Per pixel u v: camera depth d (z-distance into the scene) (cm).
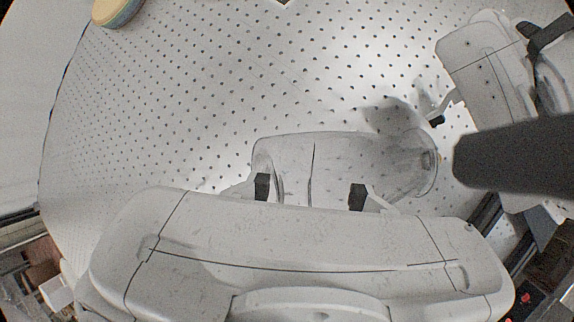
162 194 10.8
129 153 39.9
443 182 33.0
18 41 20.4
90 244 46.7
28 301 118.6
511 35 11.0
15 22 17.0
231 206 10.6
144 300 5.5
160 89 37.1
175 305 5.6
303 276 7.7
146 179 40.0
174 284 6.3
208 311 5.7
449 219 10.7
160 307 5.4
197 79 36.0
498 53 12.0
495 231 32.4
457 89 16.5
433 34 29.6
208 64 35.4
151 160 39.3
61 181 45.7
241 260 8.1
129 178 40.7
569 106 7.8
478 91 14.9
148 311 5.3
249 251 8.3
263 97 36.2
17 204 40.9
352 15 31.2
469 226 9.5
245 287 7.0
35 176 46.6
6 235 72.2
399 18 30.2
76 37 37.2
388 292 7.0
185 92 36.5
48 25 26.2
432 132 32.2
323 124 35.6
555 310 31.3
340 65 32.8
